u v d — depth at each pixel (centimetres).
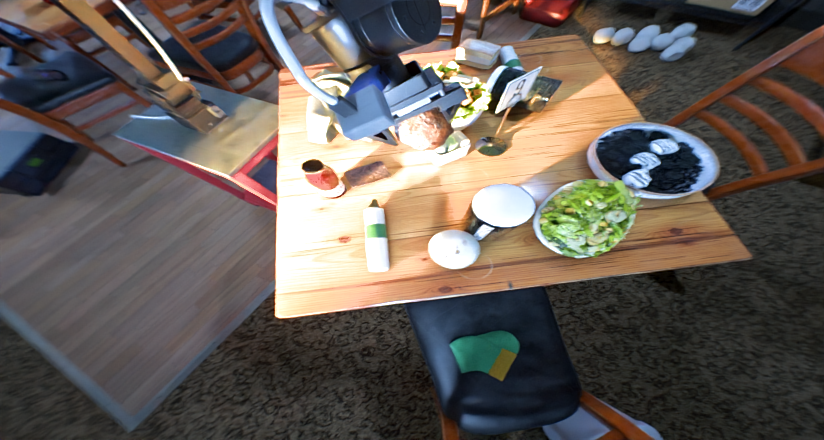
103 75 127.4
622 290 117.7
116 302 125.7
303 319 118.6
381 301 50.3
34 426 105.9
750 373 102.7
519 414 63.8
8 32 211.3
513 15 207.8
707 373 103.3
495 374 67.1
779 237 124.5
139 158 162.9
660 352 107.0
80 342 118.8
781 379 101.5
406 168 63.0
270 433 101.5
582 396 65.6
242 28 216.9
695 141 58.1
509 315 72.9
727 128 84.0
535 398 64.9
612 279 119.9
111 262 134.5
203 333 118.0
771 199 132.8
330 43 23.7
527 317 72.6
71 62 131.4
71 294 128.3
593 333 111.0
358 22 20.6
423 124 33.4
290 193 61.5
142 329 119.9
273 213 142.3
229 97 83.5
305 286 52.2
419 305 75.5
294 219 58.6
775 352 105.3
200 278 128.8
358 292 51.2
